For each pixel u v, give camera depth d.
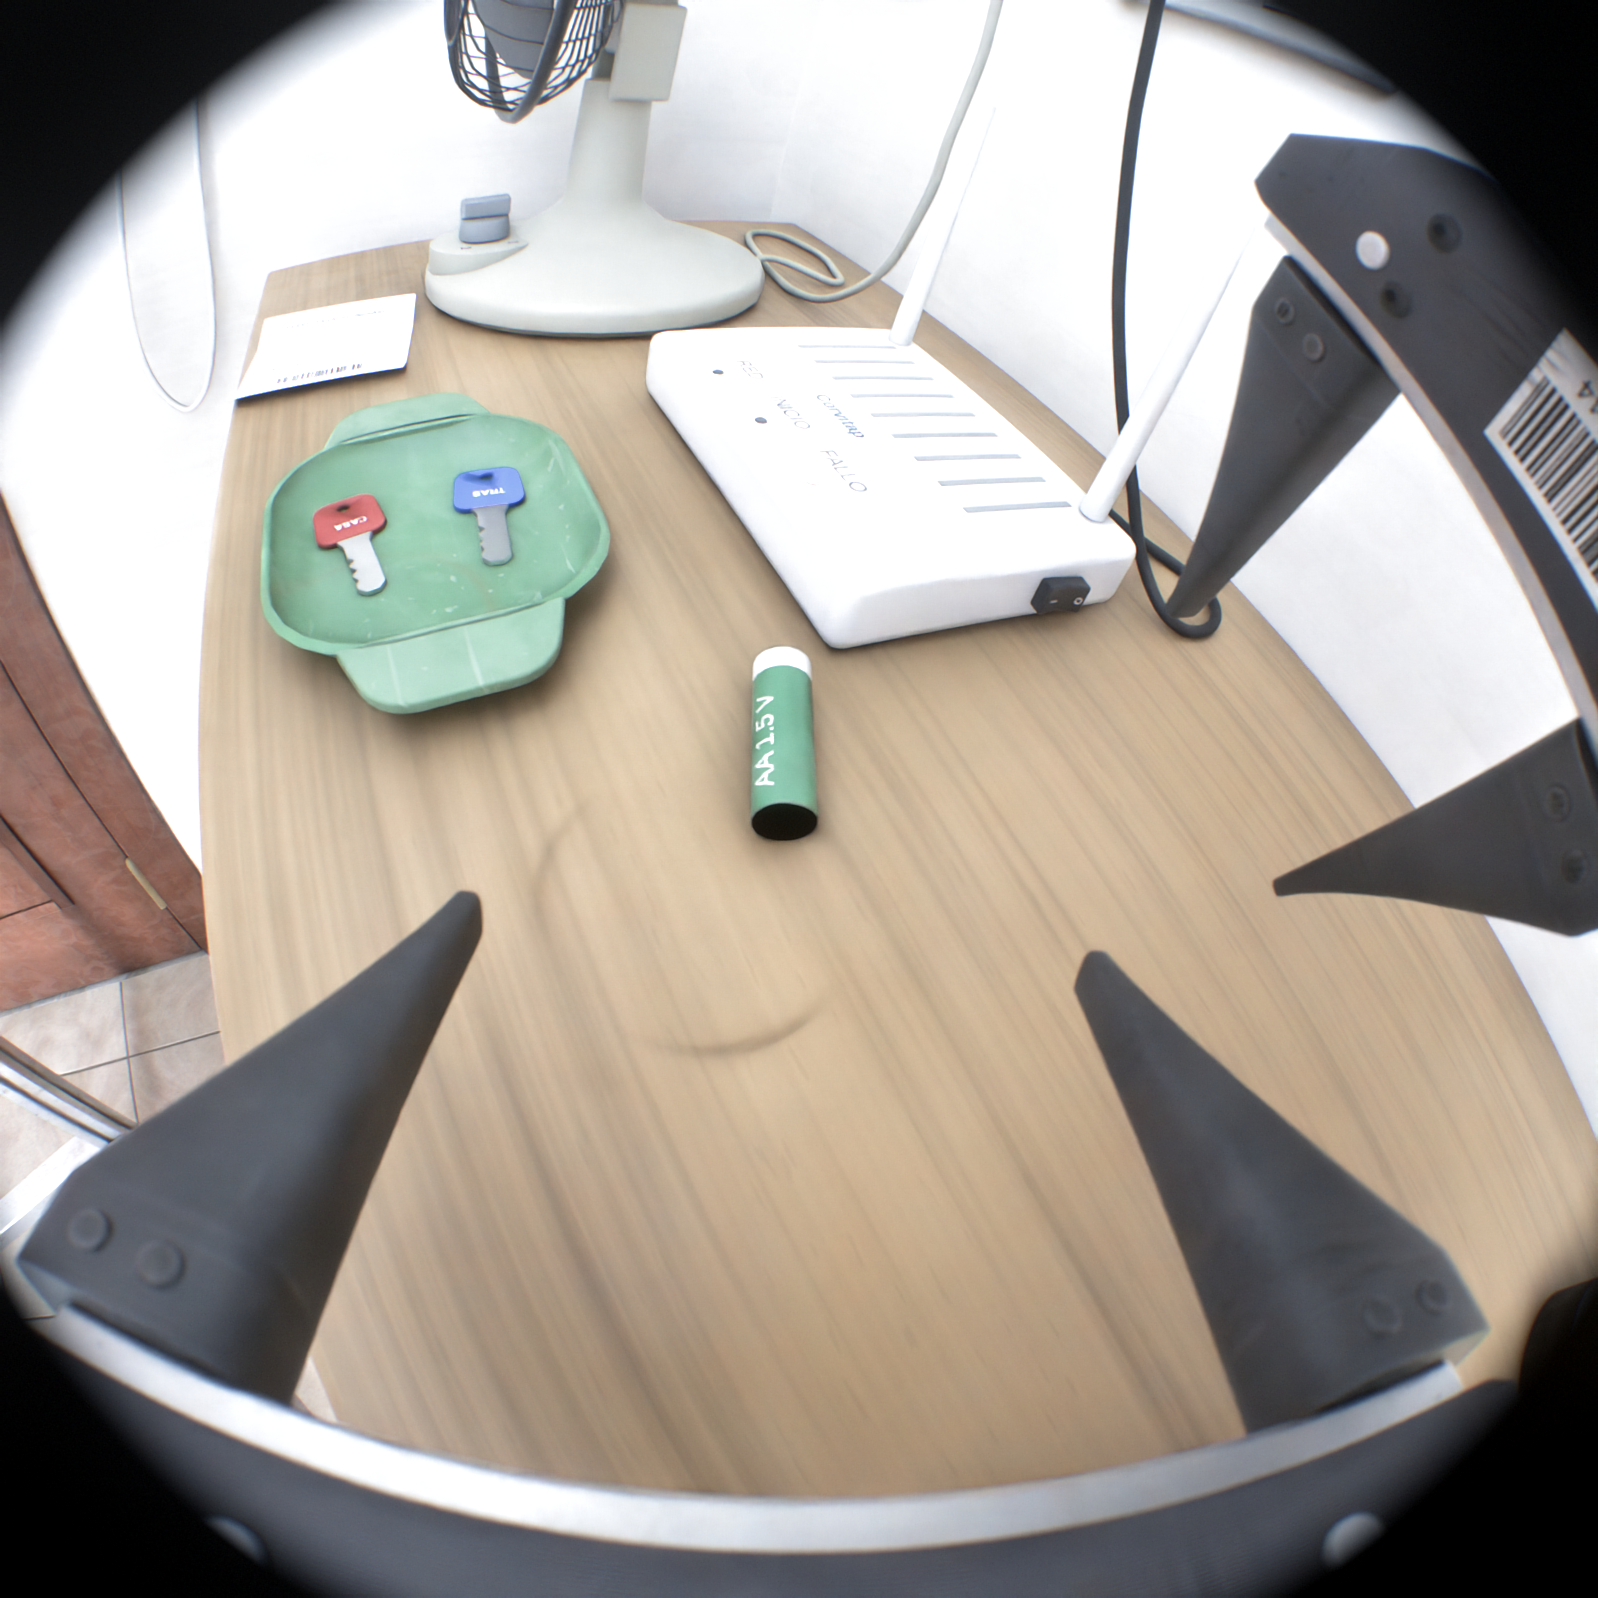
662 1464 0.108
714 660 0.217
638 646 0.215
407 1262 0.120
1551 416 0.056
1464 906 0.091
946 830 0.200
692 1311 0.127
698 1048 0.157
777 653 0.202
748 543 0.250
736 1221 0.139
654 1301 0.127
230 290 0.373
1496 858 0.083
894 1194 0.147
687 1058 0.156
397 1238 0.122
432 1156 0.133
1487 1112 0.181
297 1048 0.071
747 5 0.360
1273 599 0.298
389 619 0.199
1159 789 0.225
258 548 0.211
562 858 0.175
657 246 0.330
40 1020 0.766
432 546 0.218
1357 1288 0.054
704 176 0.478
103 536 0.449
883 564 0.208
